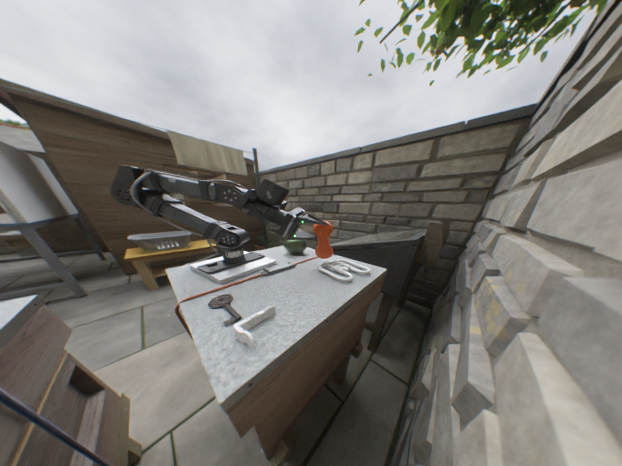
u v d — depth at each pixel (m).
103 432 0.359
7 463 0.203
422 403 0.471
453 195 1.023
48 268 1.938
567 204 0.211
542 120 0.584
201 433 0.585
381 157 1.236
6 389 0.214
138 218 1.719
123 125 1.419
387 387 0.751
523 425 0.136
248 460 0.526
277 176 2.187
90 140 1.363
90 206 1.473
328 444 0.566
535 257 0.226
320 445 0.563
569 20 0.724
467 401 0.244
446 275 1.197
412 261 0.599
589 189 0.187
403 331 1.096
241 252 0.476
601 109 0.227
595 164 0.223
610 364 0.102
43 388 0.258
